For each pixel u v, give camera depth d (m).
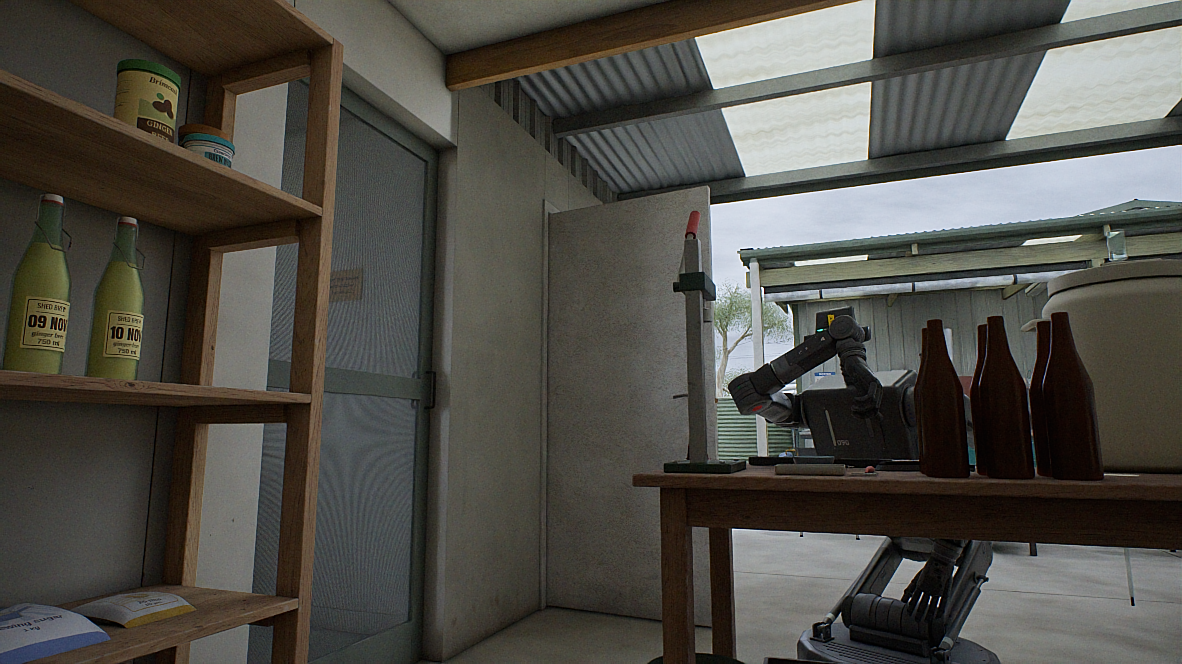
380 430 2.393
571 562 3.290
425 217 2.726
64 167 1.207
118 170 1.221
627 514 3.188
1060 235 5.886
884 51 3.135
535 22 2.549
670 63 3.256
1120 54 3.157
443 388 2.664
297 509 1.386
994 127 3.825
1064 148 3.875
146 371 1.505
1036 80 3.379
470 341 2.813
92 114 1.029
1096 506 1.110
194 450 1.521
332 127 1.522
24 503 1.269
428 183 2.748
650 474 1.343
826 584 3.810
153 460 1.511
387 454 2.421
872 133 3.941
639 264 3.339
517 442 3.155
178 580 1.479
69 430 1.349
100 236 1.428
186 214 1.462
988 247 6.989
